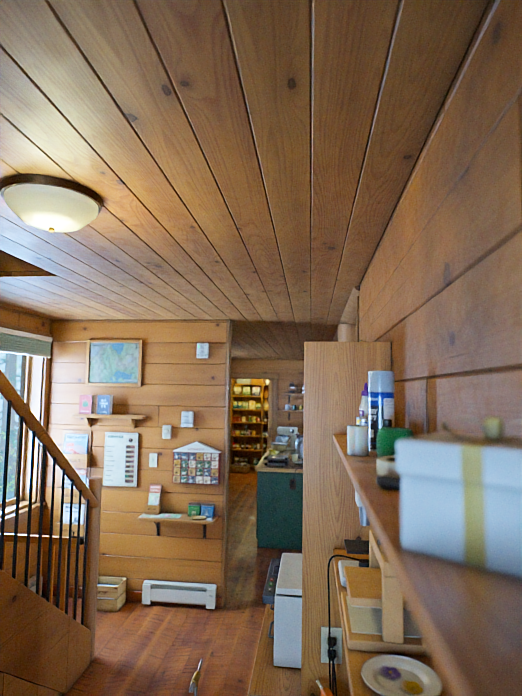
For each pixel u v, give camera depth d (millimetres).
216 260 2264
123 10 774
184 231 1856
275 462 5645
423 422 1168
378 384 1165
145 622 3705
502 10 702
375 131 1120
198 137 1161
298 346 6564
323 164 1288
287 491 5531
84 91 988
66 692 2830
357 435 1080
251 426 11101
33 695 2490
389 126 1098
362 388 1639
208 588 3933
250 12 774
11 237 1968
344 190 1452
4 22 804
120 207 1620
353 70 909
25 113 1072
